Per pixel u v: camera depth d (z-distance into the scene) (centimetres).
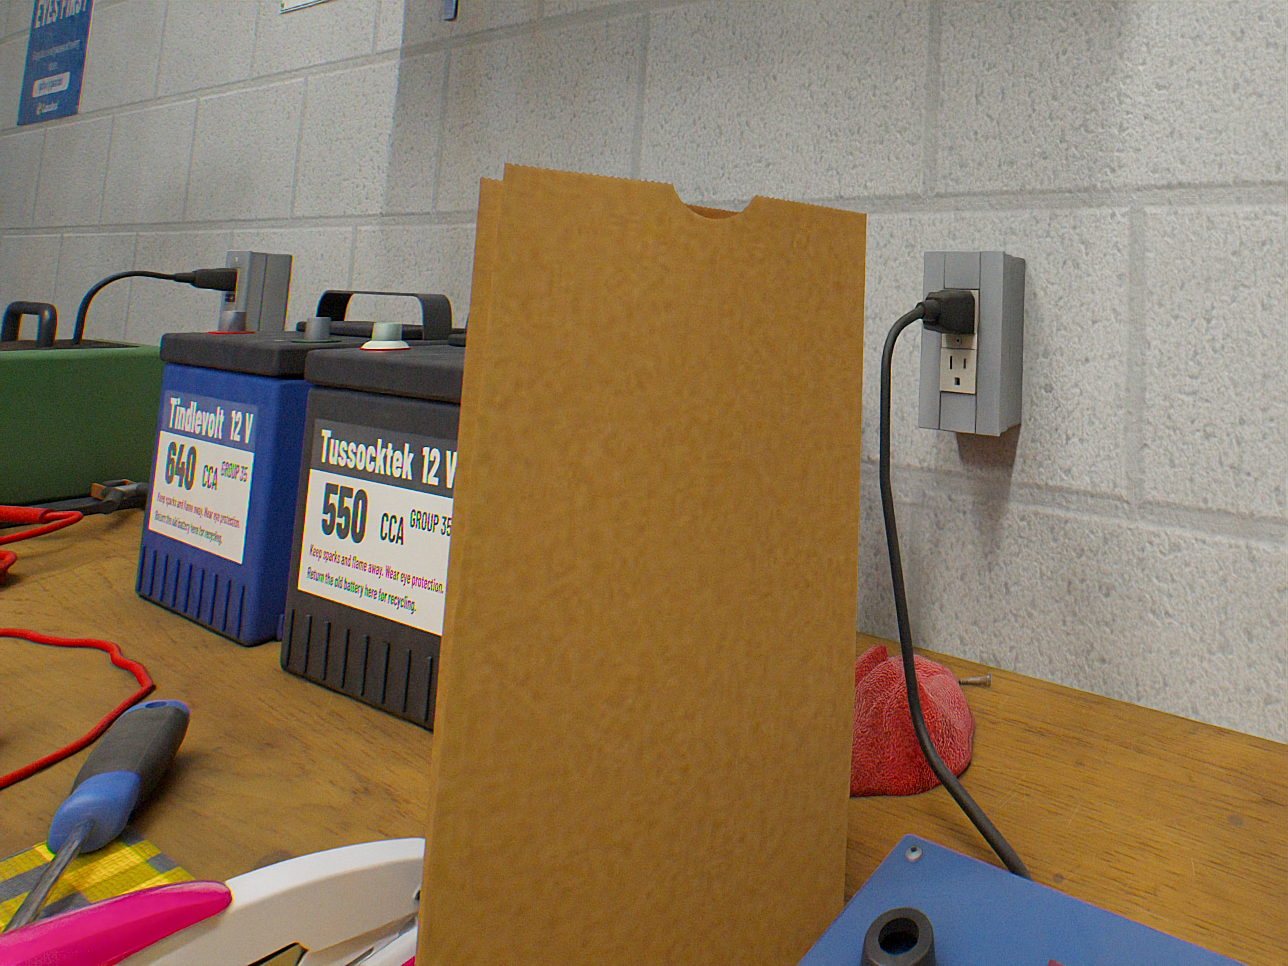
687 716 28.4
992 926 28.4
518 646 25.6
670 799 27.8
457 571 30.1
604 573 27.3
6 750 43.7
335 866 28.3
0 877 34.2
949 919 28.6
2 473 83.5
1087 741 48.7
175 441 64.4
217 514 60.1
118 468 91.5
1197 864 38.2
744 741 29.6
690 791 28.3
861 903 29.2
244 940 25.6
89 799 35.6
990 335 55.8
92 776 37.1
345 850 29.2
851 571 33.3
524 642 25.7
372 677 49.4
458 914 23.8
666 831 27.7
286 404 58.9
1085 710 52.4
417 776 42.7
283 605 58.6
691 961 27.9
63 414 87.6
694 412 29.6
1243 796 43.7
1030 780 44.4
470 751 24.5
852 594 33.3
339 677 50.4
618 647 27.3
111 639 57.4
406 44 102.8
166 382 66.3
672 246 29.7
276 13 120.1
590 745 26.5
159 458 65.4
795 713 31.0
